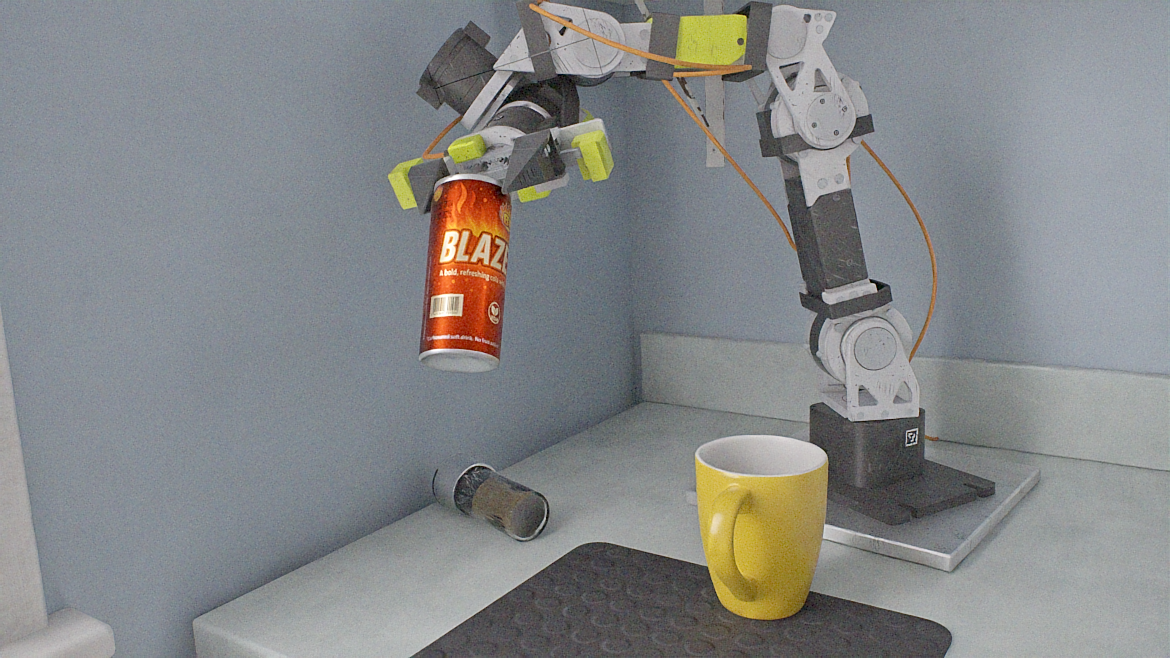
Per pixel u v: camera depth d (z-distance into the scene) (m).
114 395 0.616
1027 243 0.908
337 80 0.757
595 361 1.113
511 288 0.967
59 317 0.583
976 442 0.949
